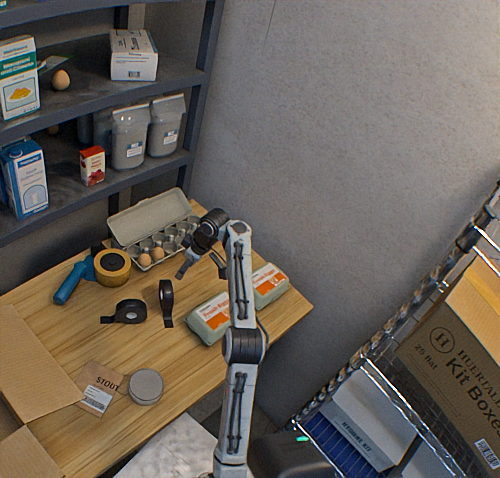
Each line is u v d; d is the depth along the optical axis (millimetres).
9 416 968
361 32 655
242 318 674
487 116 540
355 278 1119
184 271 920
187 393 1040
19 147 871
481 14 392
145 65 857
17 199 945
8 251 1651
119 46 843
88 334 1102
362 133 836
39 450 644
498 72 453
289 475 336
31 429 962
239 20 883
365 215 973
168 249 1269
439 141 677
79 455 942
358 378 990
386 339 646
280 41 840
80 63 944
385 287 1041
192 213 1369
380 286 1054
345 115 843
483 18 395
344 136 884
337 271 1165
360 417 936
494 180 609
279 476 336
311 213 1128
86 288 1177
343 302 1210
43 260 1848
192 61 1116
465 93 552
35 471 611
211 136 1269
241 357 661
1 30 892
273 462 353
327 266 1189
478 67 486
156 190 1708
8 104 731
